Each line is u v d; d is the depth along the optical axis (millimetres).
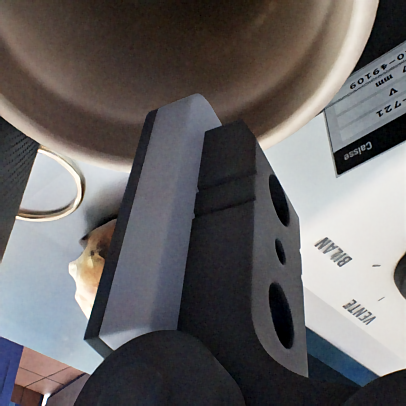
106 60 193
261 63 180
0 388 2213
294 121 163
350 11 141
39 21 176
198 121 68
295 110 163
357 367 211
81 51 188
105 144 179
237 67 187
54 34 181
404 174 168
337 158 183
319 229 178
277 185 67
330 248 184
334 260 187
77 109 182
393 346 227
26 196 340
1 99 160
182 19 210
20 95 167
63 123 175
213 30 202
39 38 176
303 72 165
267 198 60
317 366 194
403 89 179
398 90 180
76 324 458
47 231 366
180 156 59
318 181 184
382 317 213
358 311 208
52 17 181
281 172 200
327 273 192
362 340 216
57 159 309
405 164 166
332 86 153
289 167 199
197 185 61
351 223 178
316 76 158
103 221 356
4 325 462
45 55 177
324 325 201
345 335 209
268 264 53
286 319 55
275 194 67
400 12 243
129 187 60
